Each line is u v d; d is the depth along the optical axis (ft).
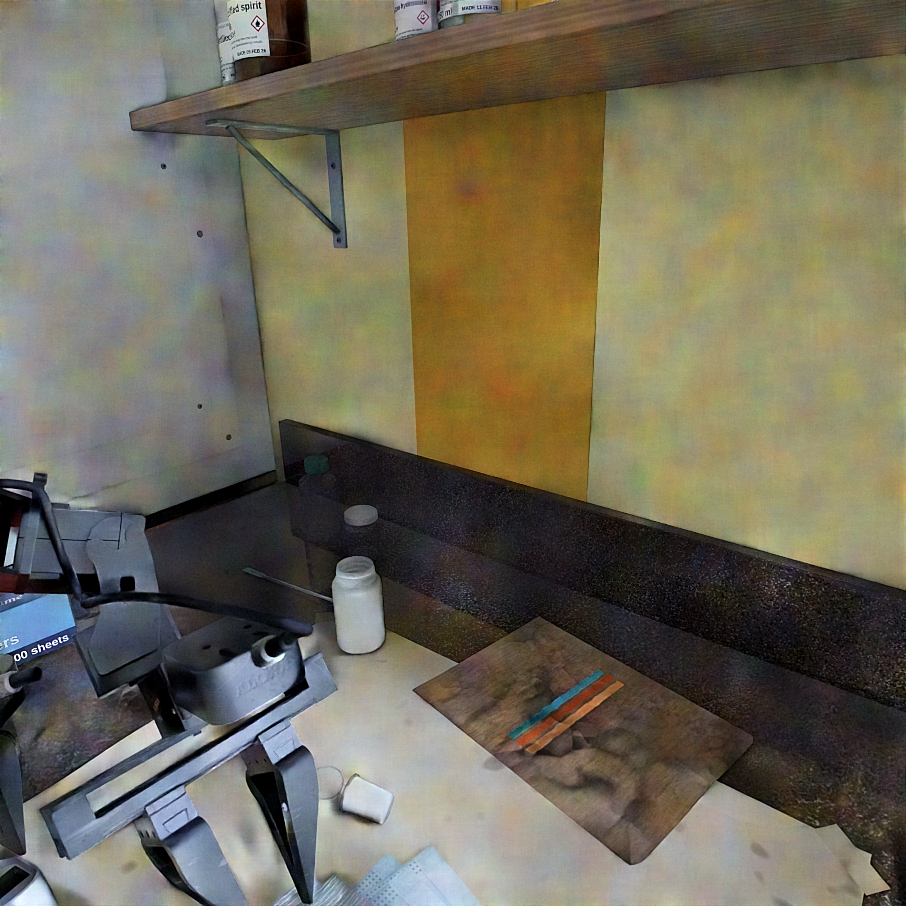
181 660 0.877
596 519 2.260
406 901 1.244
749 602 1.982
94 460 2.828
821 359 1.729
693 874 1.340
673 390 2.021
